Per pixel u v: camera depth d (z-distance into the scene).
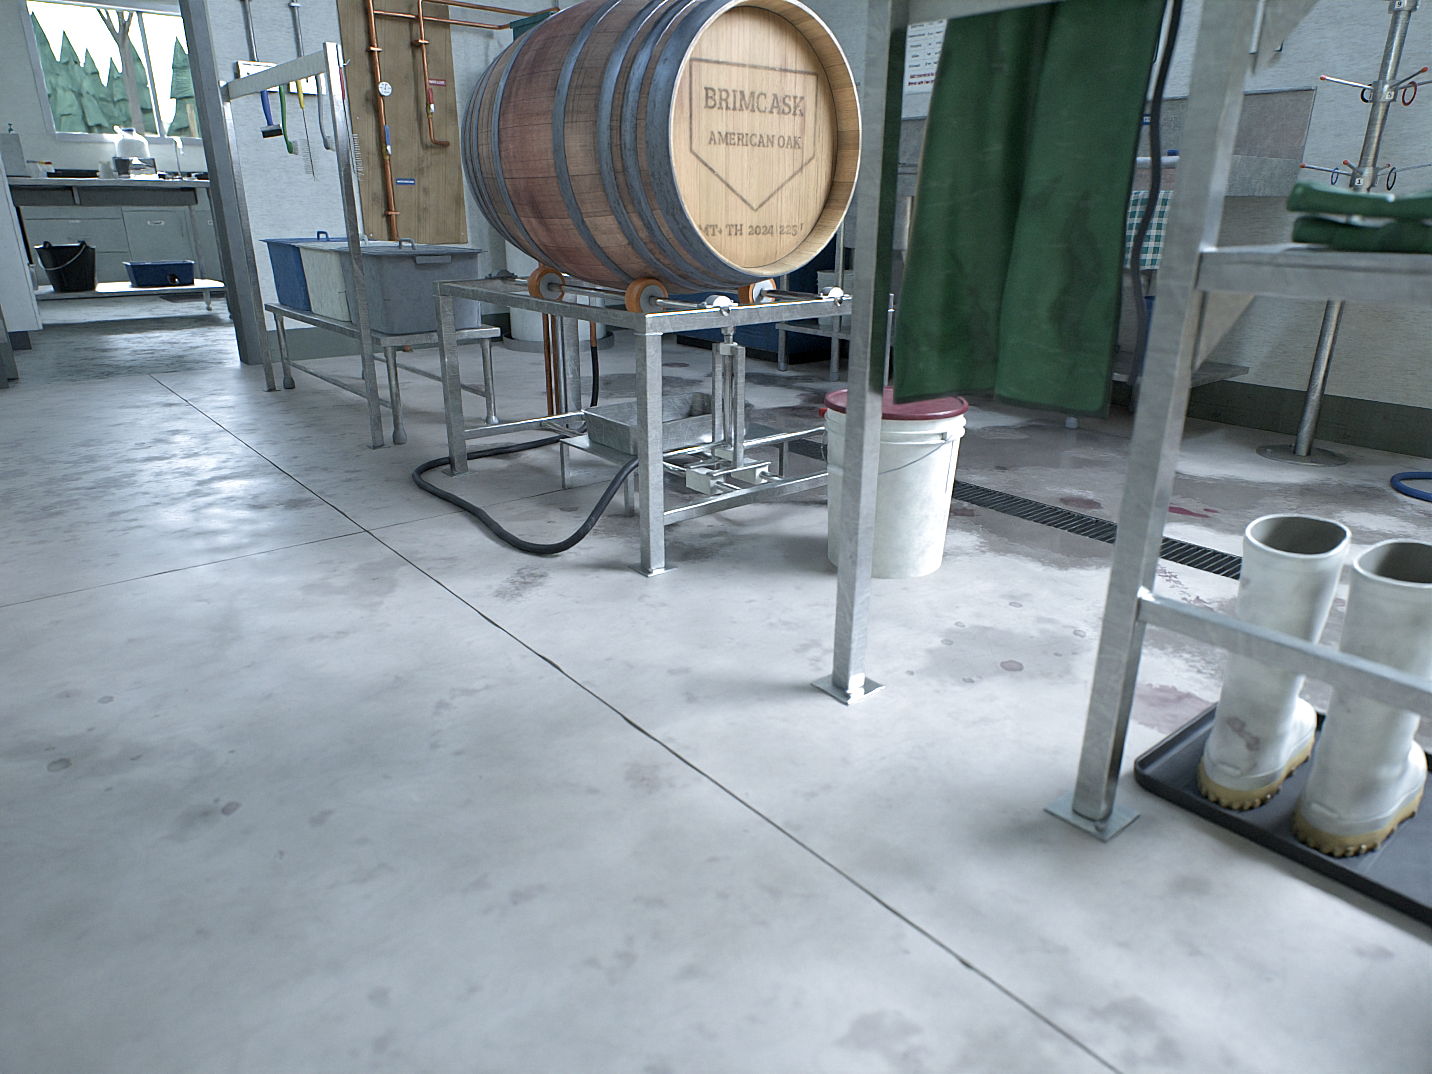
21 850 1.179
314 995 0.967
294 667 1.642
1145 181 2.971
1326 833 1.167
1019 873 1.149
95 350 5.019
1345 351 3.153
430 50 4.729
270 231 4.505
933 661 1.677
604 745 1.413
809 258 2.175
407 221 4.885
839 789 1.311
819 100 2.141
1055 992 0.976
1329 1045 0.916
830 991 0.976
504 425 2.853
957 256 1.327
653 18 1.910
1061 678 1.620
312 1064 0.890
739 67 1.979
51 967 1.000
